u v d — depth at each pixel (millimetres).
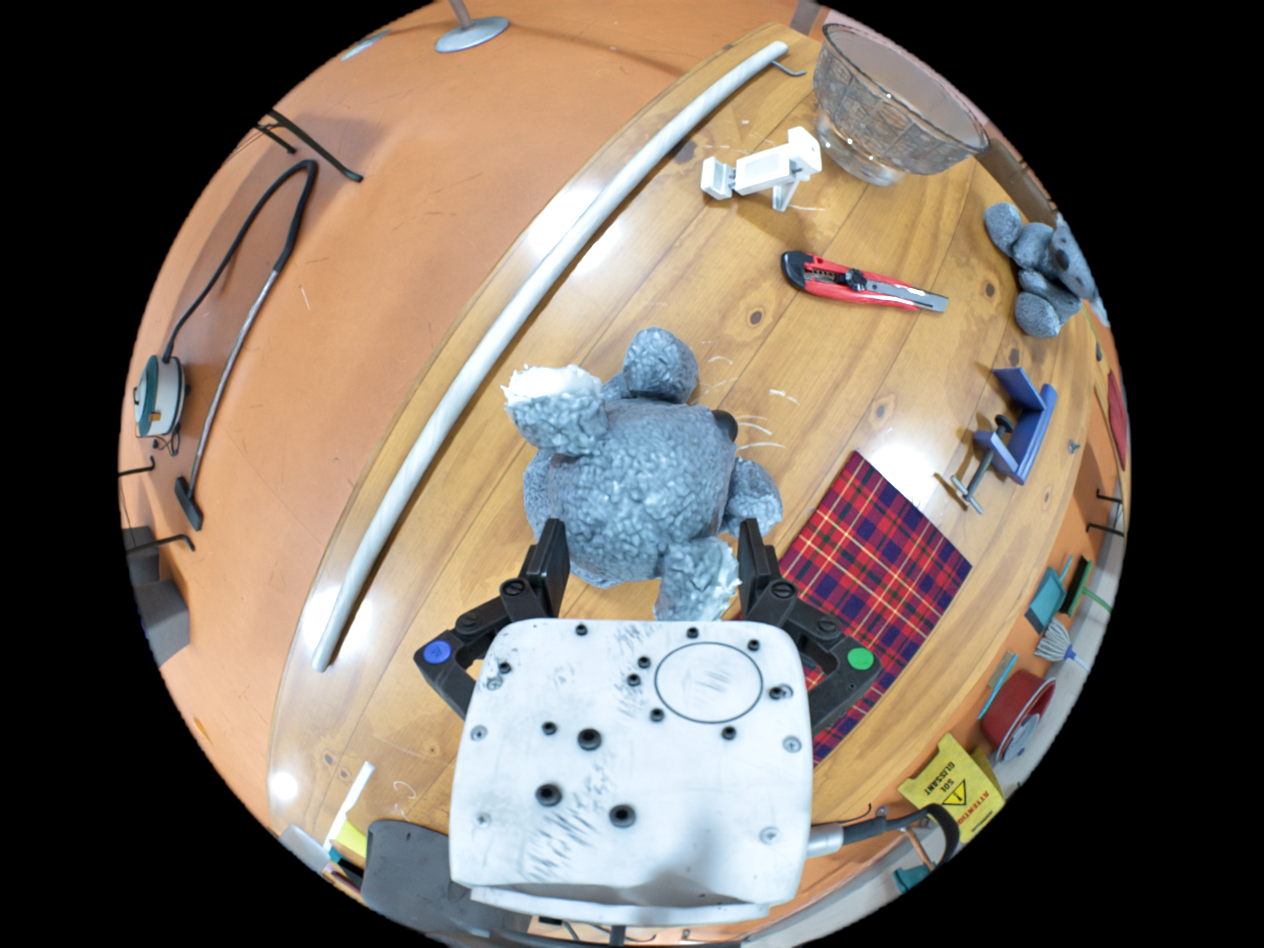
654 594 381
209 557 1196
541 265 347
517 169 1086
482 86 1061
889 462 369
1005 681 1159
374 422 1143
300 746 410
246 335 1135
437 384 374
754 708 108
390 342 1128
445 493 380
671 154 354
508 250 365
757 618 149
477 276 1111
